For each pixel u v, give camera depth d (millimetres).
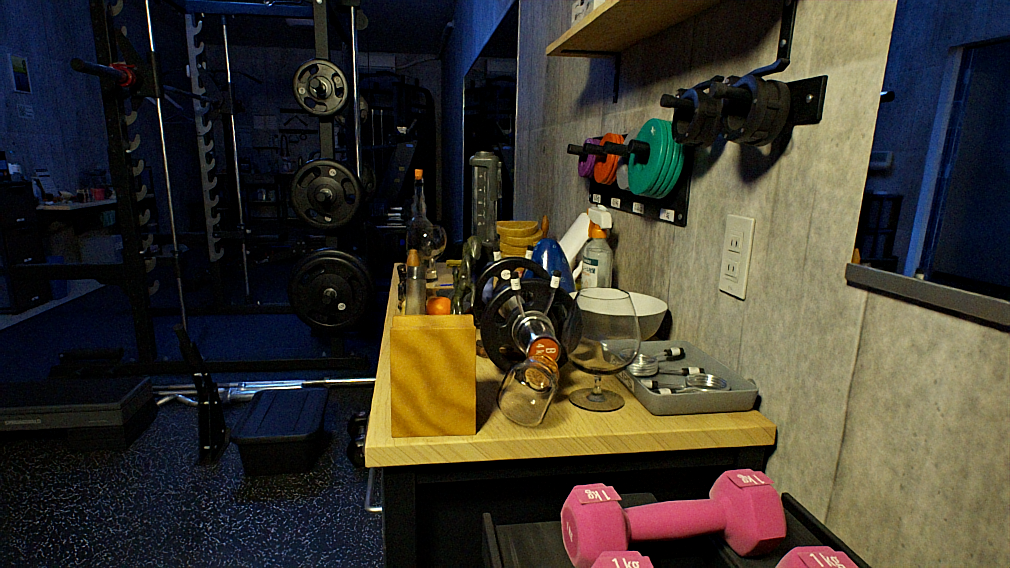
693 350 955
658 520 478
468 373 697
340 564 1614
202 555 1638
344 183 2782
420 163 8230
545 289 857
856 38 623
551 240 1146
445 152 8248
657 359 910
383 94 8613
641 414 774
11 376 2890
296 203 2719
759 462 773
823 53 673
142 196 2804
